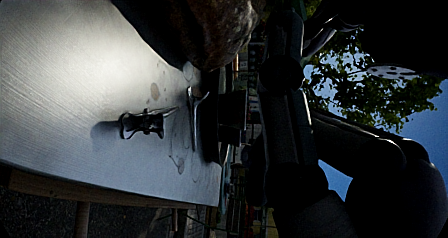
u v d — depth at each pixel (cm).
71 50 8.4
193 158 29.6
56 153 7.8
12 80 5.9
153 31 15.9
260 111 8.3
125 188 13.0
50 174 7.5
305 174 6.6
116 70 11.7
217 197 56.8
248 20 18.4
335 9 25.2
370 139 6.9
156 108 17.1
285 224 6.5
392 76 19.6
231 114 37.5
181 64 22.8
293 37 8.3
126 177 13.1
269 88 7.7
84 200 16.9
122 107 12.4
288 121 7.4
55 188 13.9
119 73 12.0
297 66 7.8
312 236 5.8
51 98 7.5
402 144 7.2
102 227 123.9
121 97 12.3
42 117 7.2
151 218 195.3
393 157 5.9
